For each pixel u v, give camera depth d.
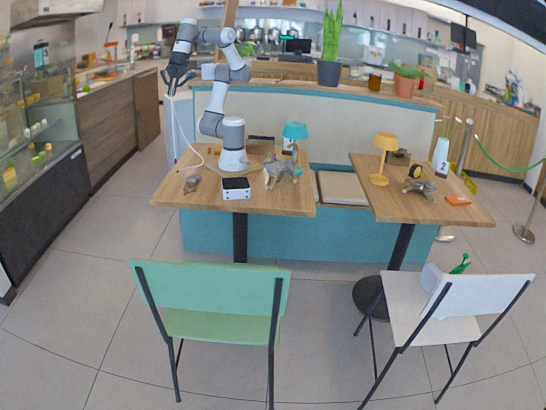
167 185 1.209
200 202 1.107
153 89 3.592
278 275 0.714
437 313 0.773
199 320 1.008
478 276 0.672
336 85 1.784
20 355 1.133
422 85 2.886
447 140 1.371
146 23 5.232
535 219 2.473
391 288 1.149
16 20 2.806
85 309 1.510
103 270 1.800
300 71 2.906
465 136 1.846
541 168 2.790
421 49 5.251
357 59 5.566
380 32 5.211
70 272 1.745
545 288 1.585
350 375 1.269
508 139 2.939
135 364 1.268
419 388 1.156
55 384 1.061
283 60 3.140
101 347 1.316
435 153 1.427
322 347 1.420
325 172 2.022
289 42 3.075
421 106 1.822
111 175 2.914
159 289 0.773
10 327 1.265
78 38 4.817
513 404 0.906
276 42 5.067
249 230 1.903
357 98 1.852
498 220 2.442
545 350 1.120
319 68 1.745
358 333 1.462
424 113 1.828
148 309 1.577
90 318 1.463
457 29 2.496
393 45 5.310
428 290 1.107
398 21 4.669
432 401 1.077
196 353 1.367
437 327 0.959
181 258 1.958
